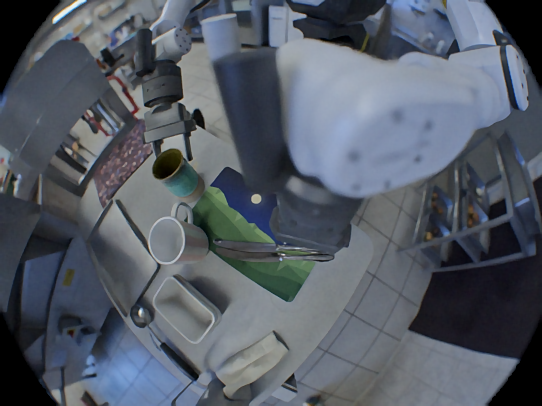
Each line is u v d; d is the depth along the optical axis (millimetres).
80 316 414
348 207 118
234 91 65
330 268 325
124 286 296
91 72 227
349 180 66
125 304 280
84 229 345
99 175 408
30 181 193
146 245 339
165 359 241
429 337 567
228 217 360
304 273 319
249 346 268
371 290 937
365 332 833
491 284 335
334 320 286
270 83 66
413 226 1081
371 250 335
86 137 1588
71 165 450
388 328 825
